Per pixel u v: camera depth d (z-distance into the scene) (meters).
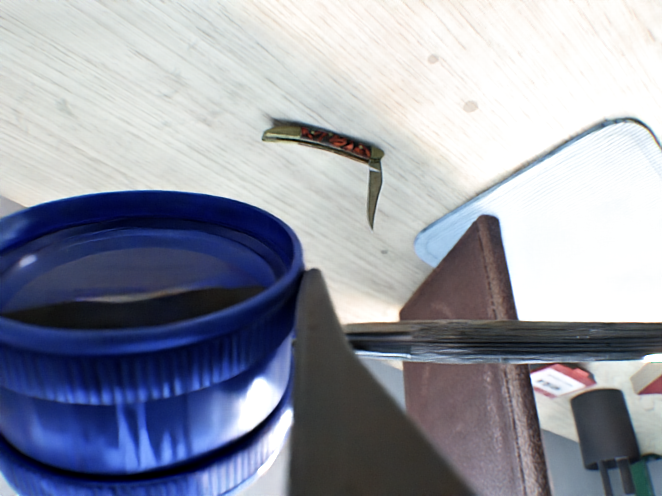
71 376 0.063
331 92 0.305
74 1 0.254
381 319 0.535
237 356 0.072
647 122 0.317
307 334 0.065
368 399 0.051
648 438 0.939
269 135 0.313
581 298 0.492
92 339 0.061
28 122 0.320
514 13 0.260
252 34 0.273
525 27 0.267
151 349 0.063
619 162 0.342
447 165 0.354
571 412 0.791
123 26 0.267
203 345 0.067
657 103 0.304
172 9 0.260
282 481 0.470
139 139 0.335
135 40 0.274
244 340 0.072
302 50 0.281
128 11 0.260
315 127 0.327
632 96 0.301
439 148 0.341
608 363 0.634
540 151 0.341
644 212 0.385
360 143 0.334
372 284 0.480
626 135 0.322
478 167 0.355
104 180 0.366
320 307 0.073
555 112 0.314
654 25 0.261
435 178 0.364
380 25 0.268
